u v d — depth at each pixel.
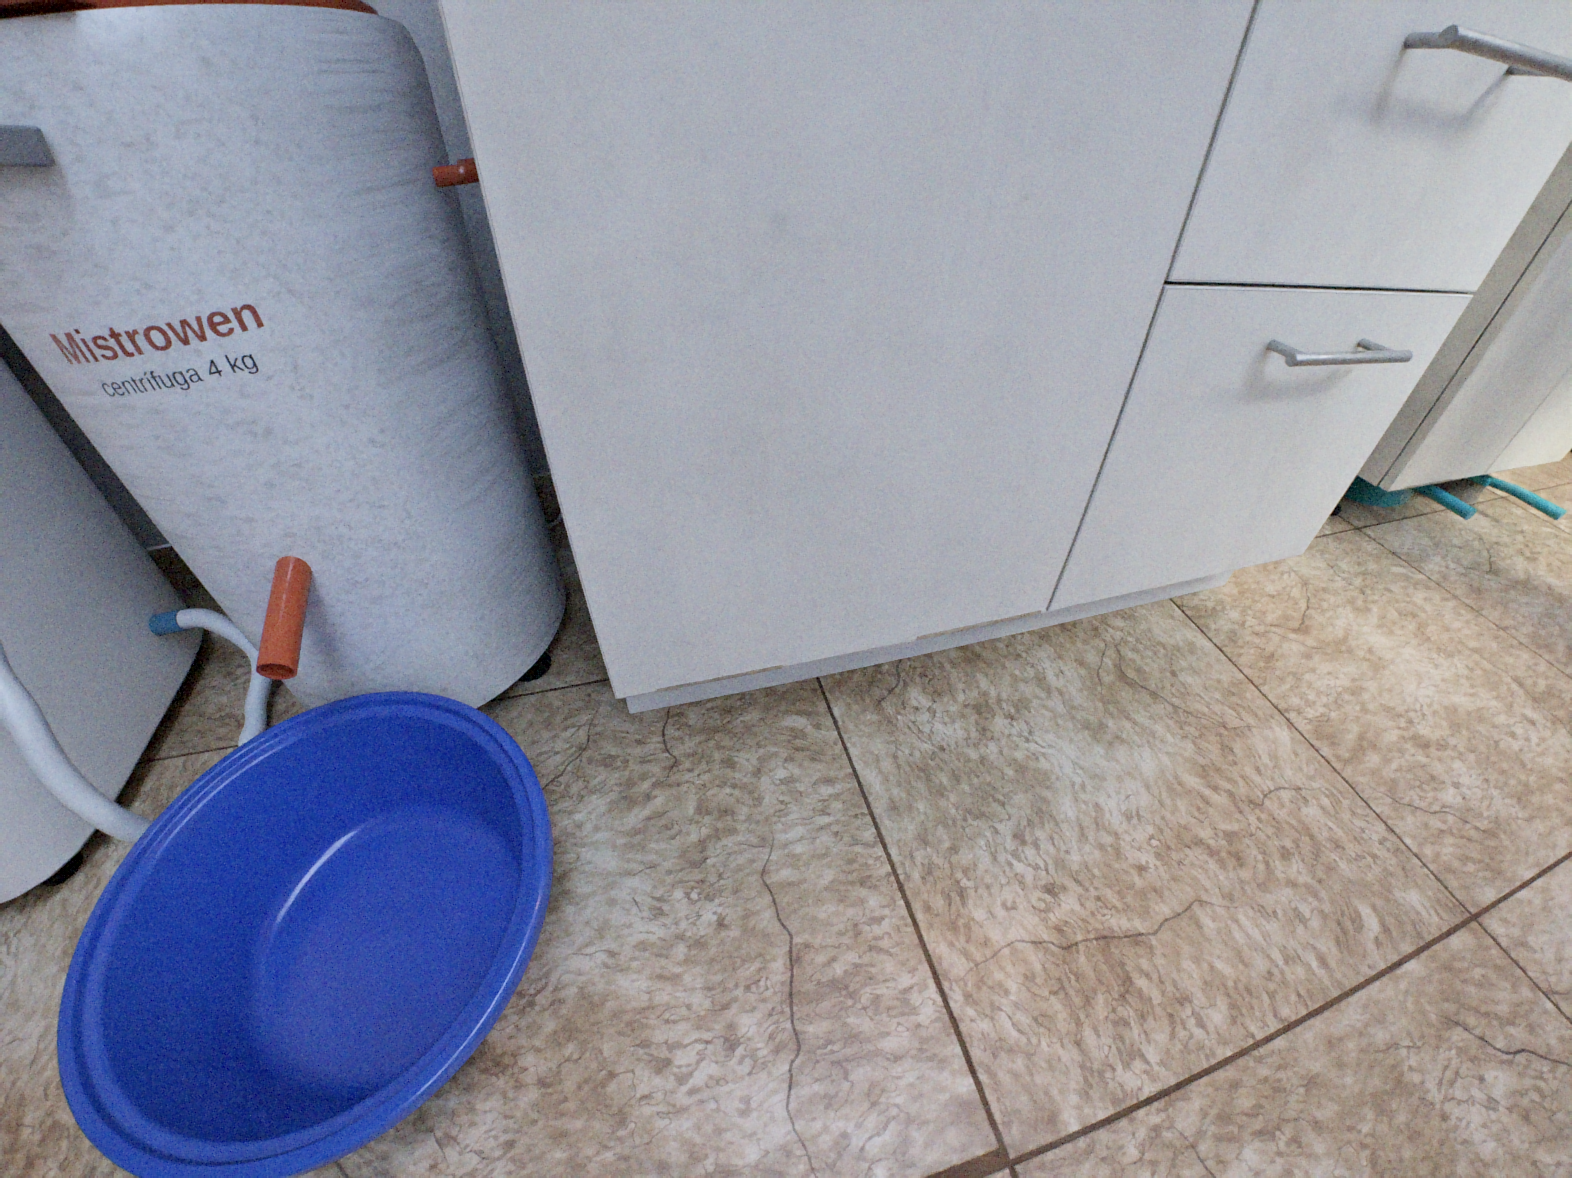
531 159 0.252
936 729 0.628
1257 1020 0.401
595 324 0.312
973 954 0.458
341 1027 0.405
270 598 0.401
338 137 0.309
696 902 0.497
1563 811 0.505
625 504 0.395
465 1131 0.366
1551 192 0.543
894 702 0.656
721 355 0.343
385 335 0.383
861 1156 0.359
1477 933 0.429
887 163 0.289
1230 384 0.448
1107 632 0.727
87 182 0.246
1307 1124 0.348
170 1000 0.355
